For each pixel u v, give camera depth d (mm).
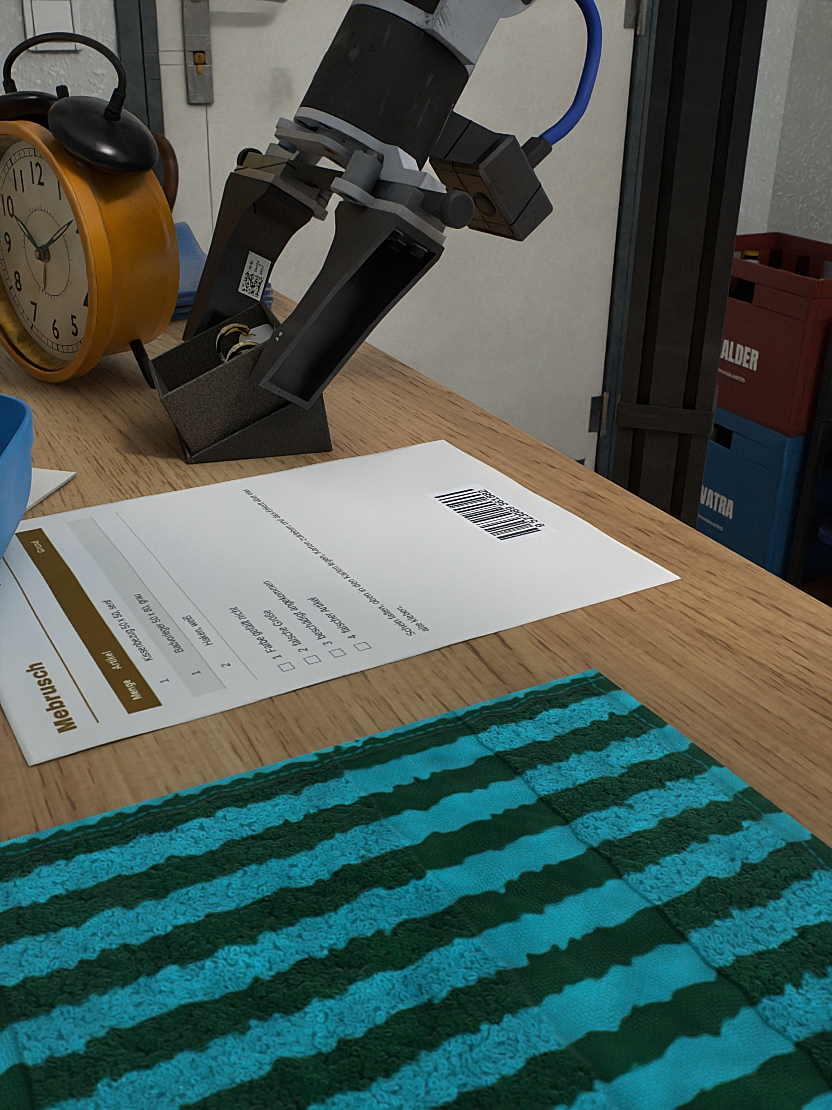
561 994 205
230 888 229
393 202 406
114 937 216
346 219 425
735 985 207
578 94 504
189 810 251
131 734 283
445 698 302
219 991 205
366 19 435
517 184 487
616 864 237
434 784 260
